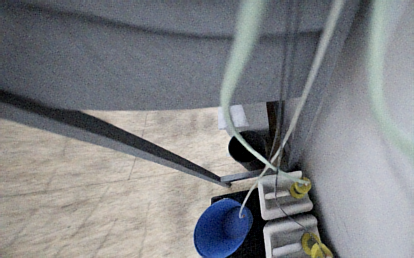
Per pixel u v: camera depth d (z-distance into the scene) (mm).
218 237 617
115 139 287
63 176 885
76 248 747
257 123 830
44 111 233
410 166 162
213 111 1147
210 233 586
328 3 154
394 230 202
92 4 140
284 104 911
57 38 170
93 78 200
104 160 930
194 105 248
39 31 167
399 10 110
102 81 203
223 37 170
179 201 831
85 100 226
